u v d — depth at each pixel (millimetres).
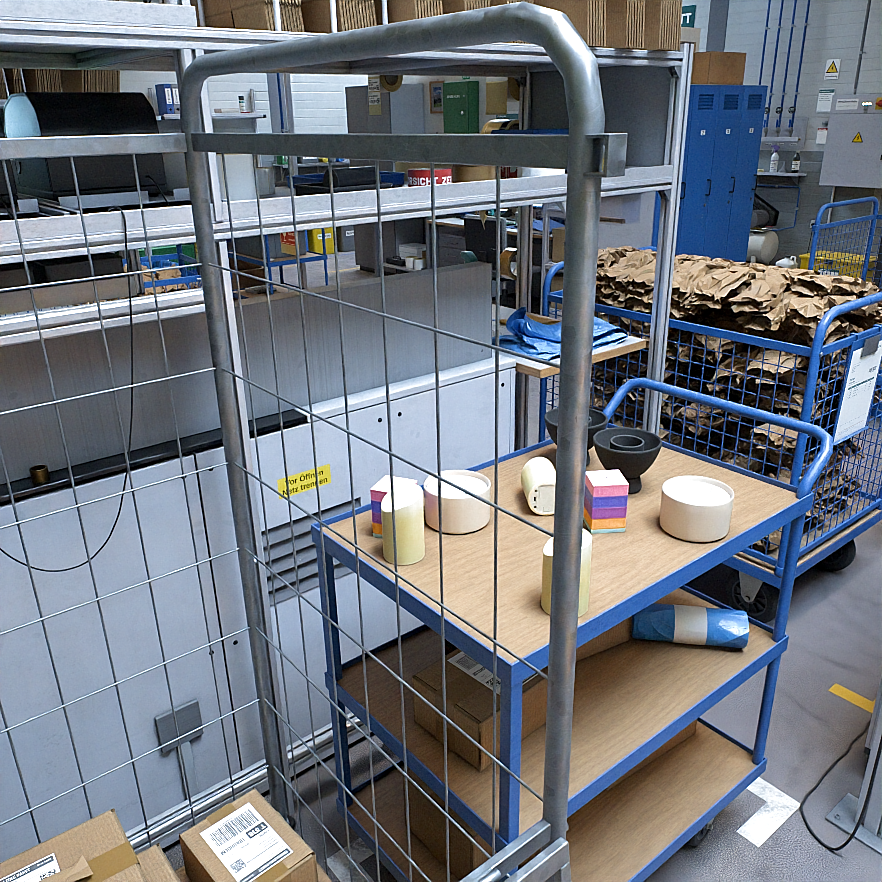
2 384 1448
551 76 2463
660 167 2158
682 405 2646
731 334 2428
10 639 1532
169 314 1415
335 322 1860
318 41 850
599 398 3039
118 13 1235
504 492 1674
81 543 1567
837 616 2765
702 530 1448
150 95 8753
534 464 1625
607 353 2299
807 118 7812
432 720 1486
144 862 1420
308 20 1741
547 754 852
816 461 1624
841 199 7762
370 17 1692
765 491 1656
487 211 7529
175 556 1705
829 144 7506
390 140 807
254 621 1494
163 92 8638
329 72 2095
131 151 1131
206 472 1695
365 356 1942
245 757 1988
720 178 5652
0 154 1032
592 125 608
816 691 2411
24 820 1658
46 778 1662
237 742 1967
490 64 2367
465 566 1402
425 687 1474
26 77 4973
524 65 2448
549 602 1252
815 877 1828
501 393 2198
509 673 1137
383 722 1541
